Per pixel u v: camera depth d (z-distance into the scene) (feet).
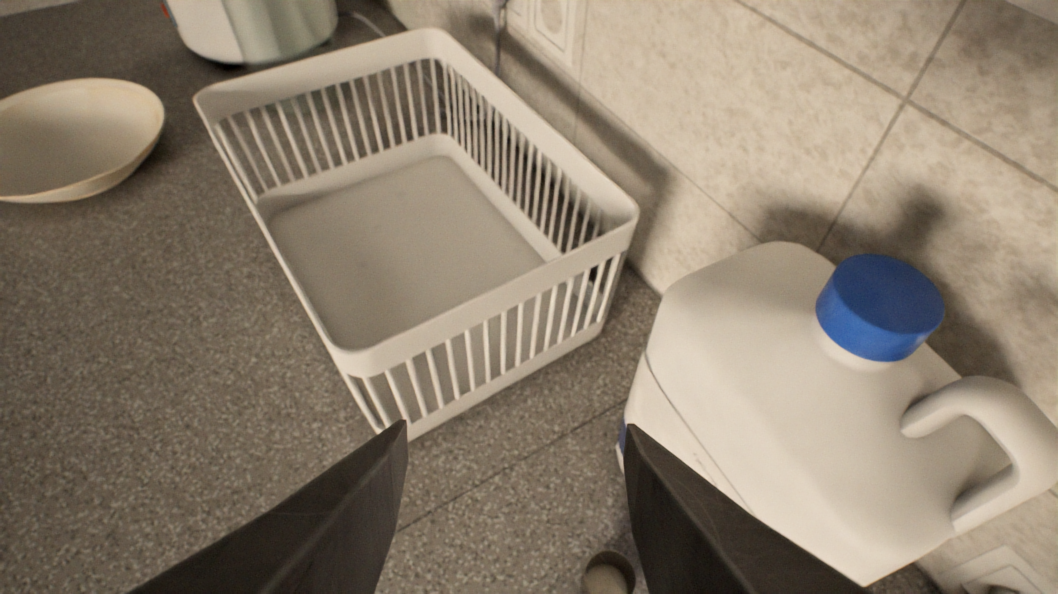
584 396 1.788
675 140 1.656
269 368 1.800
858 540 0.867
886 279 0.893
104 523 1.500
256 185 2.306
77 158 2.317
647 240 1.986
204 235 2.130
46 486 1.552
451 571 1.466
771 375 0.971
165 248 2.083
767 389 0.968
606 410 1.765
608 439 1.704
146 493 1.551
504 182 2.150
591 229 2.234
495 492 1.593
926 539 0.862
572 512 1.569
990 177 1.005
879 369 0.923
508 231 2.190
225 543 0.253
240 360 1.813
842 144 1.218
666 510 0.319
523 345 1.877
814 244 1.387
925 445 0.904
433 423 1.667
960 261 1.109
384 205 2.248
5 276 1.976
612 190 1.610
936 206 1.104
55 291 1.946
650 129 1.730
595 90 1.886
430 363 1.422
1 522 1.491
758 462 0.987
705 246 1.735
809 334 0.965
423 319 1.923
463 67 2.048
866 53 1.098
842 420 0.911
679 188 1.728
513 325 1.924
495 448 1.671
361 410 1.726
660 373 1.200
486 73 1.930
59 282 1.970
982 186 1.022
